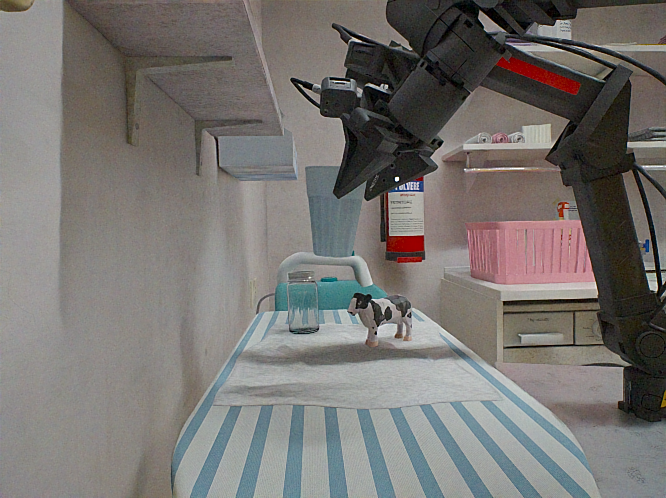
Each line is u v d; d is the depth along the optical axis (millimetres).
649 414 639
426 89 443
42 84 326
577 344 1411
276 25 1890
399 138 461
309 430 437
